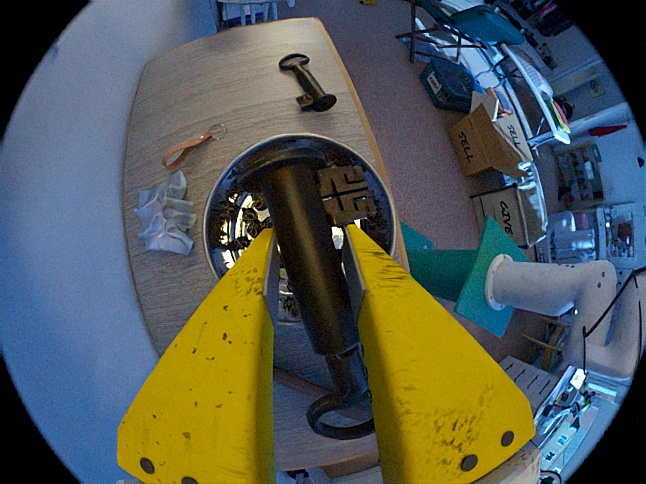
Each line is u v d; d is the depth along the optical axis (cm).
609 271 8.9
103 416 8.9
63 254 11.6
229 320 5.3
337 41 114.8
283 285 28.1
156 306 25.8
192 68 26.1
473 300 37.0
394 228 22.5
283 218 8.1
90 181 17.3
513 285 30.6
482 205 116.5
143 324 26.3
